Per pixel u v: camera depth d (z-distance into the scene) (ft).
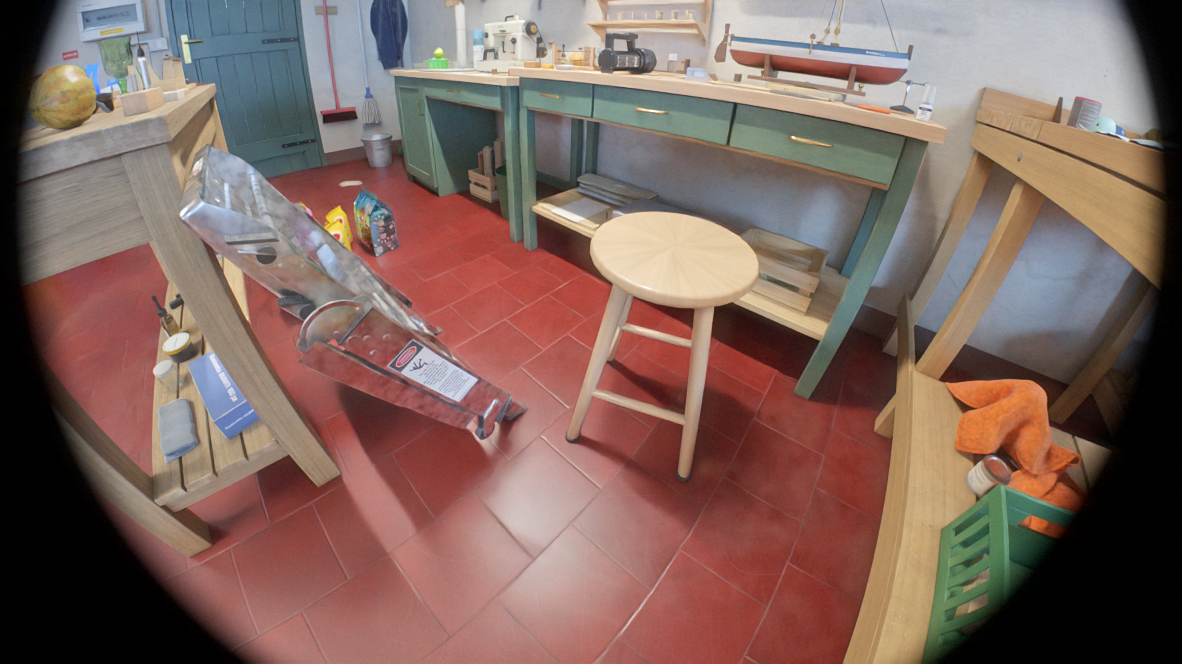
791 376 3.159
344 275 2.031
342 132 8.515
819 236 3.833
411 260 4.729
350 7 7.585
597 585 1.621
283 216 2.093
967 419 1.524
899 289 3.352
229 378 1.755
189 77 5.435
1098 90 1.642
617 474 2.305
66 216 0.753
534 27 4.806
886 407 2.500
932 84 2.663
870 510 1.898
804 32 3.303
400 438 2.403
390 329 1.491
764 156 2.608
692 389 2.026
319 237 2.332
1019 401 1.297
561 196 5.305
